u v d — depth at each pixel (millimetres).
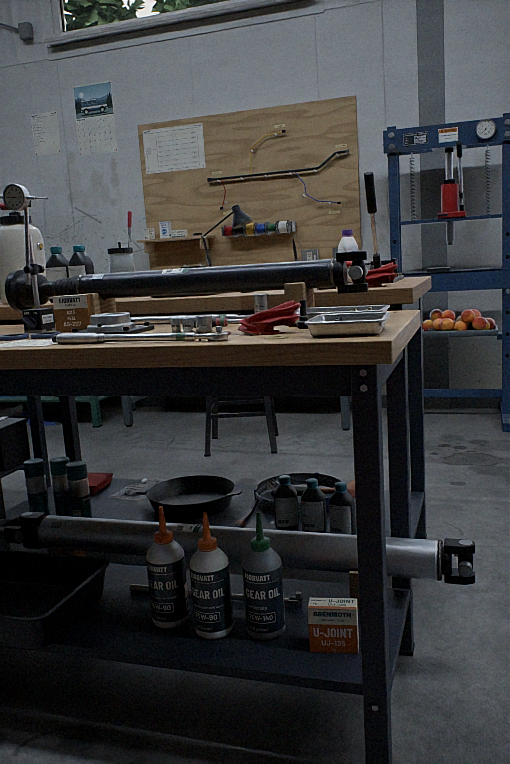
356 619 1391
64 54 4615
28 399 2725
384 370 1262
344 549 1585
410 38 3955
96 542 1785
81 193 4781
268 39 4198
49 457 3733
